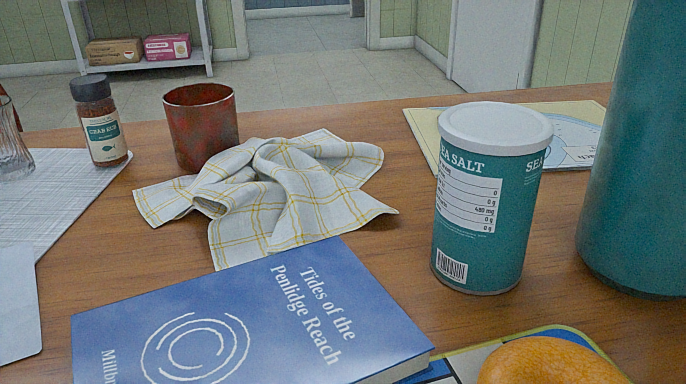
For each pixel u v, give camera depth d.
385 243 0.478
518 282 0.426
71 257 0.468
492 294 0.411
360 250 0.469
